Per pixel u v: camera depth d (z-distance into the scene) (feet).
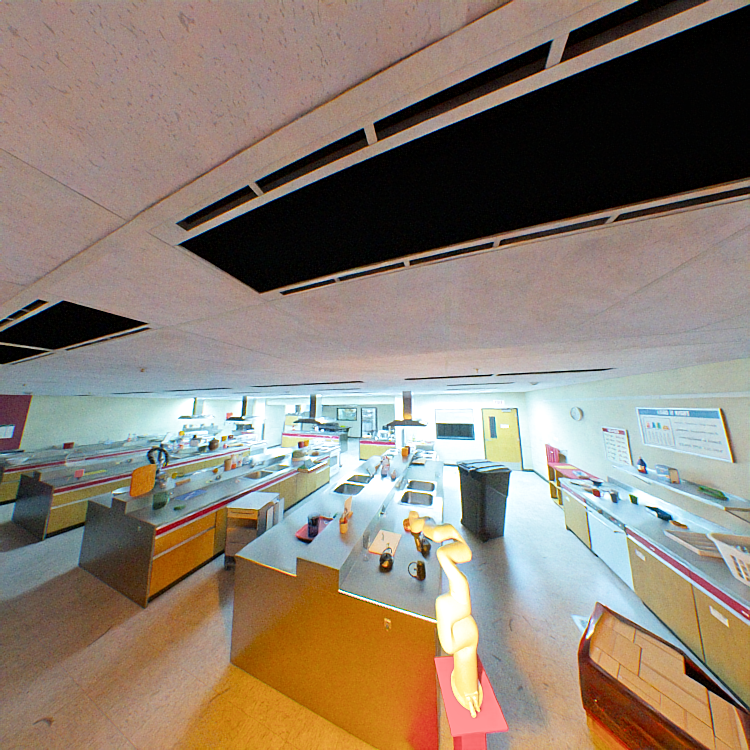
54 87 0.606
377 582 4.198
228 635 5.182
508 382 10.237
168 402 27.649
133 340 3.121
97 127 0.704
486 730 2.141
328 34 0.531
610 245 1.298
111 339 3.053
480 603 6.040
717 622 3.980
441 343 3.522
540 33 0.528
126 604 5.960
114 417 22.774
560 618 5.516
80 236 1.175
